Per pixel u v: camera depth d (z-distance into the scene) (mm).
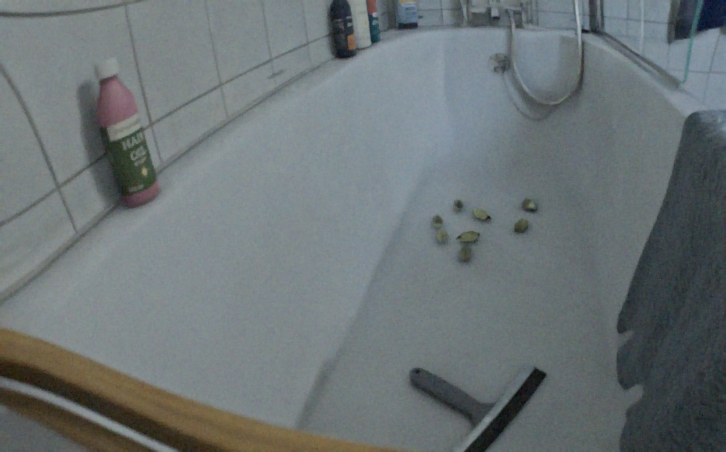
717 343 296
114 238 343
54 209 323
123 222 366
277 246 613
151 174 391
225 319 494
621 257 736
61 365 171
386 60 1054
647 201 631
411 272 924
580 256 890
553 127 1191
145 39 413
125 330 339
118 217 376
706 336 317
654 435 355
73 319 282
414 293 868
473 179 1236
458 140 1287
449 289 867
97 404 165
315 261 721
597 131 992
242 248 533
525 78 1184
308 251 700
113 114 339
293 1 736
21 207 289
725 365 276
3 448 145
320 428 609
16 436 148
